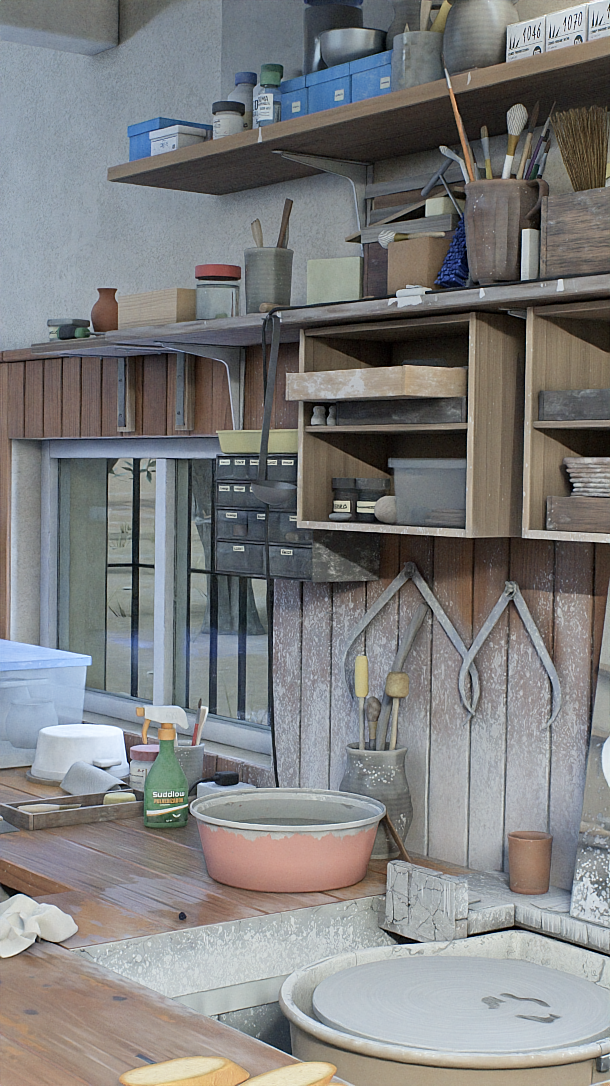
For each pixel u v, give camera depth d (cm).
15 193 415.8
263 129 287.5
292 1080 167.6
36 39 370.5
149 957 241.0
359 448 295.8
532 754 273.7
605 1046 205.2
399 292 260.0
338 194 313.8
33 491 423.3
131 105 371.8
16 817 313.6
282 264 300.7
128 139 373.0
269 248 299.5
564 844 268.2
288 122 281.8
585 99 251.6
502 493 258.5
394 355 298.9
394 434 297.8
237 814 289.8
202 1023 203.0
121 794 328.1
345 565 299.1
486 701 282.1
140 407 368.3
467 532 255.6
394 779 290.7
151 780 313.3
